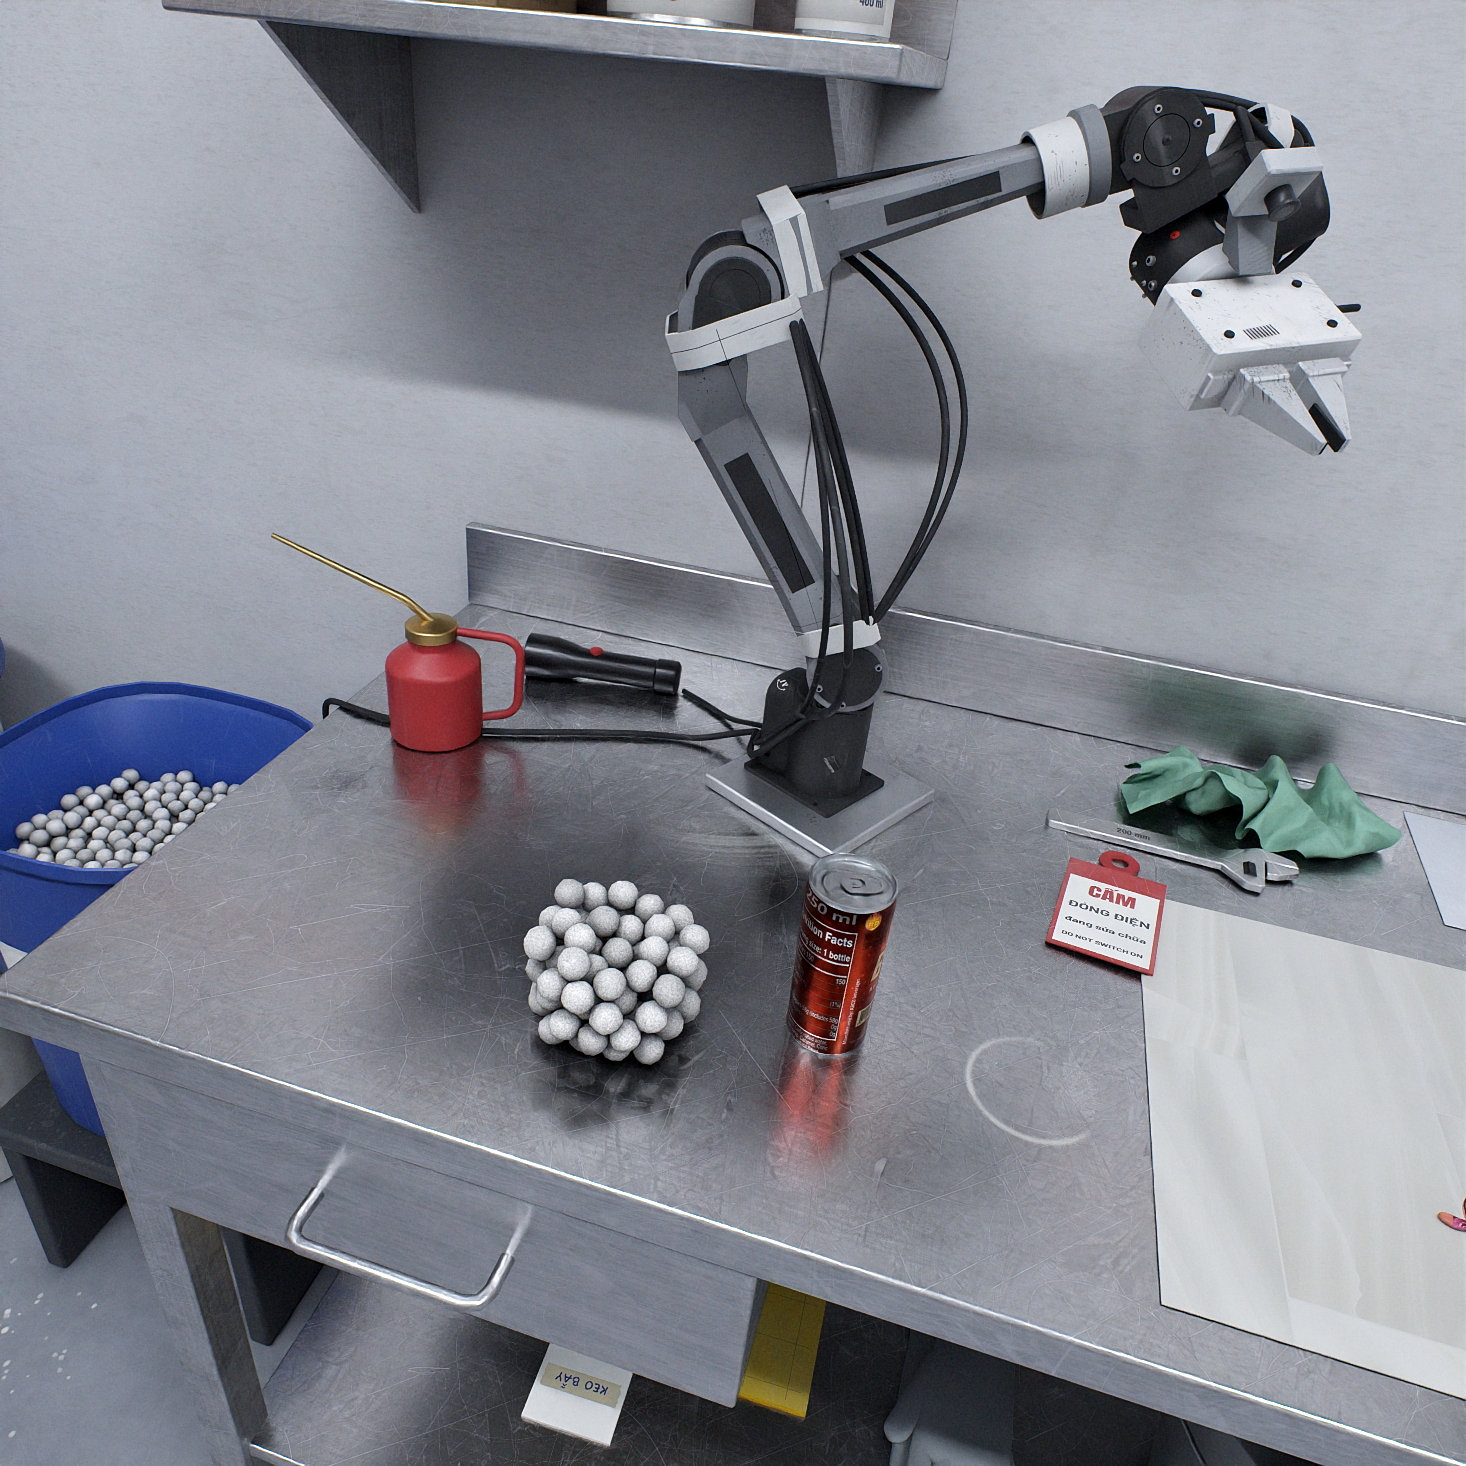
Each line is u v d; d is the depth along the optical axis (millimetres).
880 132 871
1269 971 774
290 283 1082
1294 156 601
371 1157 636
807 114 879
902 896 813
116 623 1380
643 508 1092
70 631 1411
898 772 937
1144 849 887
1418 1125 664
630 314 1000
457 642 918
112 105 1045
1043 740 1032
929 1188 598
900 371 956
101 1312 1341
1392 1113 671
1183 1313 548
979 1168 612
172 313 1137
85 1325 1326
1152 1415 1090
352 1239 689
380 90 913
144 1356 1301
